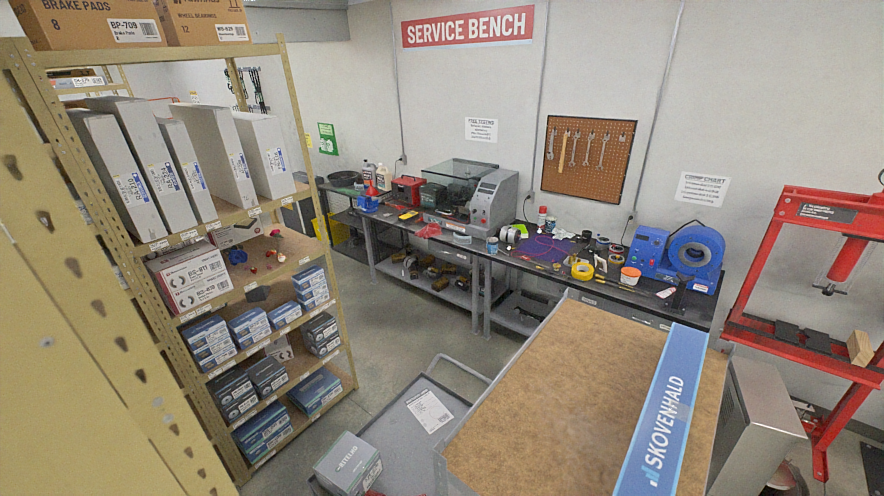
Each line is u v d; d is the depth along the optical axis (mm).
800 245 2139
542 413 878
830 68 1798
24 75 1147
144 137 1428
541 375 978
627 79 2360
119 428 324
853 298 2083
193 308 1746
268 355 2414
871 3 1646
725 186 2252
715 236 2131
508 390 942
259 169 1866
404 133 3817
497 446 812
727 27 1972
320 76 4321
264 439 2310
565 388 937
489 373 2922
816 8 1752
